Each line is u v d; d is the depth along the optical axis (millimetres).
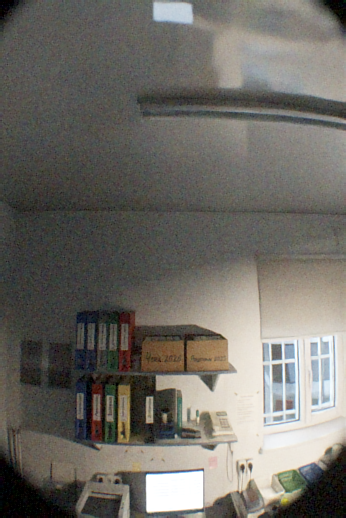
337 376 1851
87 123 919
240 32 572
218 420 1555
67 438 1607
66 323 1766
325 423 1768
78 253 1868
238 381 1719
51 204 1763
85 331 1489
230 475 1585
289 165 1216
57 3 484
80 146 1067
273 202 1731
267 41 588
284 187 1478
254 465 1600
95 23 548
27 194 1568
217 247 1905
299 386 1879
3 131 918
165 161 1201
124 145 1069
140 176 1355
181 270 1864
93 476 1559
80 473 1559
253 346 1769
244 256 1897
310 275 1866
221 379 1720
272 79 709
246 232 1934
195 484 1413
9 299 1781
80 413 1392
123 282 1835
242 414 1673
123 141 1040
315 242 1934
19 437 1557
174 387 1703
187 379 1716
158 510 1350
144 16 539
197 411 1596
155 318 1792
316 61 623
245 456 1614
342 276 1870
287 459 1606
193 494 1395
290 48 598
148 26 564
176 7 519
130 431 1473
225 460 1606
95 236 1897
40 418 1624
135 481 1565
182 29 573
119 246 1887
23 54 600
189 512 1358
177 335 1753
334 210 1864
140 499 1538
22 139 985
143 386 1699
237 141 1037
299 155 1119
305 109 805
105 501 1352
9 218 1793
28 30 534
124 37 591
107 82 733
